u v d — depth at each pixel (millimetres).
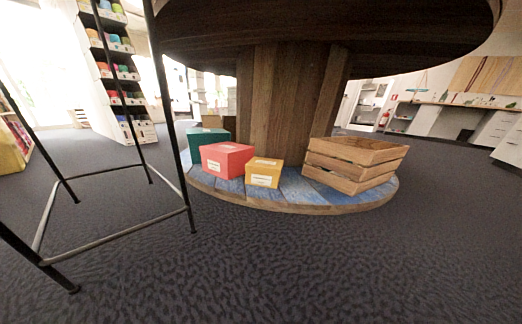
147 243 499
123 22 1293
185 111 5589
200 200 743
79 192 777
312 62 727
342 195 718
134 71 1514
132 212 642
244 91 951
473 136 3160
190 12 503
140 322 312
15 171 998
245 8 476
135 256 454
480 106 2775
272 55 748
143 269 418
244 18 534
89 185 849
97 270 408
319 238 544
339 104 942
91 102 2038
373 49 705
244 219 626
